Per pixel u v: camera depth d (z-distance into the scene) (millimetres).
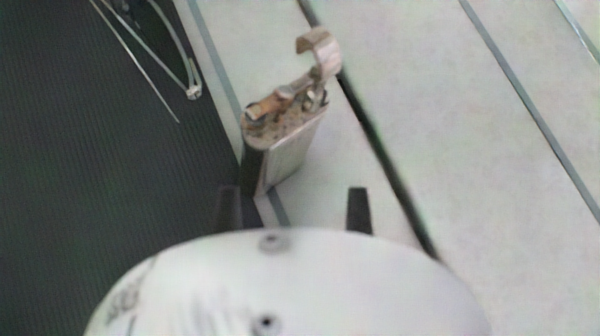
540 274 210
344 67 243
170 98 227
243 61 240
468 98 239
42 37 236
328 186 220
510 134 233
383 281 78
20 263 198
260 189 205
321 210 216
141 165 216
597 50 252
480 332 81
